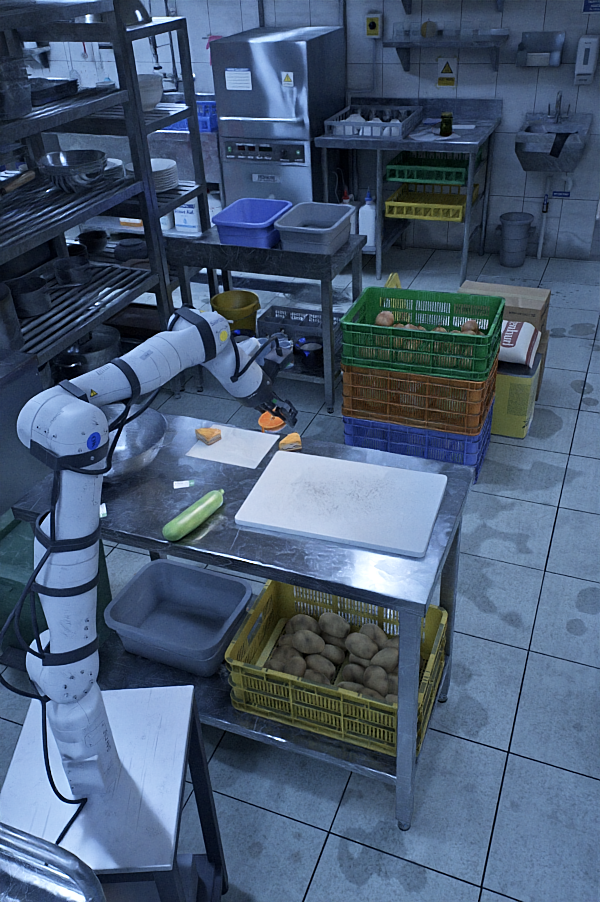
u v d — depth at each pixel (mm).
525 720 2350
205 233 3960
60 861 1077
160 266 3694
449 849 2041
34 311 3310
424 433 3274
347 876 1997
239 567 1737
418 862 2017
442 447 3280
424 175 4846
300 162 4997
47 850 1084
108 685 2254
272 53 4715
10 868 1151
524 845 2042
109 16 3119
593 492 3247
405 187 5403
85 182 3266
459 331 3251
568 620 2670
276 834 2096
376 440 3372
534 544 2996
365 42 5180
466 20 4899
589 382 4004
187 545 1771
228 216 3790
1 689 2546
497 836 2064
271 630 2369
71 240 4460
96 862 1305
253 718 2134
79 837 1342
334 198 5478
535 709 2381
